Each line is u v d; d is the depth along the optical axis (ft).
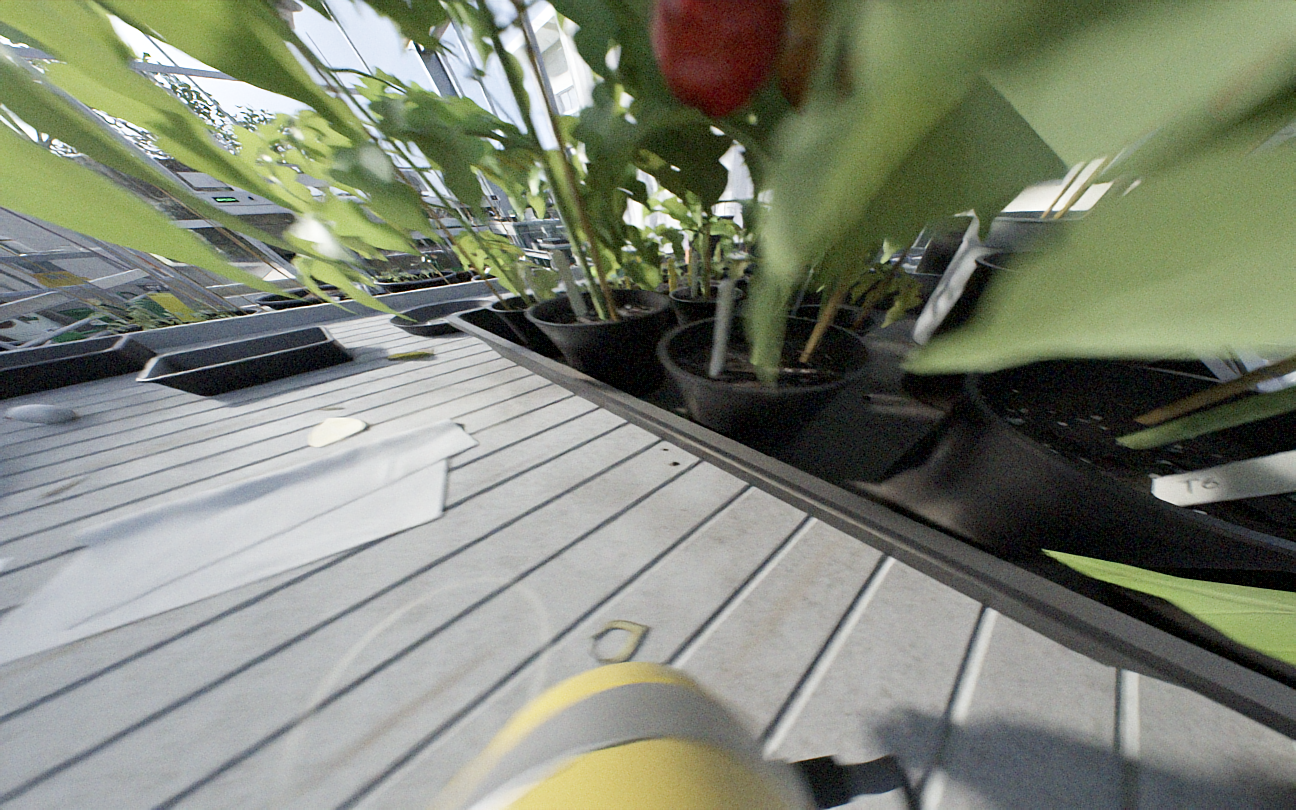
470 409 1.259
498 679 0.529
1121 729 0.460
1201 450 0.449
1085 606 0.358
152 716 0.510
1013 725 0.462
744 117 0.662
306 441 1.118
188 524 0.814
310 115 0.894
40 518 0.864
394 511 0.831
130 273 8.594
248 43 0.257
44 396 1.512
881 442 0.984
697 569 0.675
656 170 0.769
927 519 0.653
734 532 0.747
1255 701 0.288
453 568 0.698
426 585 0.668
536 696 0.509
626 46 0.521
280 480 0.913
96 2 0.417
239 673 0.557
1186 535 0.317
